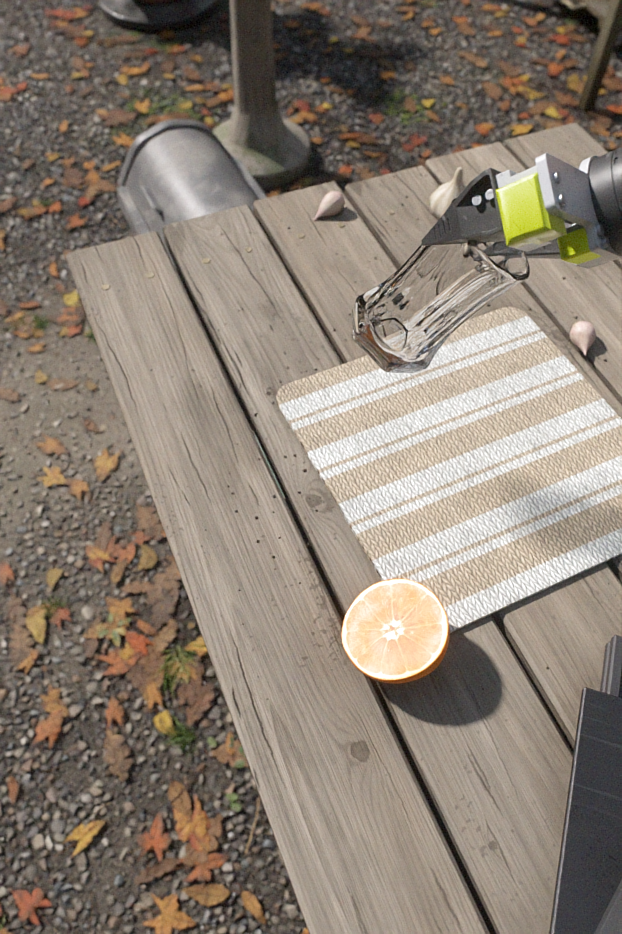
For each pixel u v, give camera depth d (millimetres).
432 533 583
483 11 2716
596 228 406
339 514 598
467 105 2388
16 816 1241
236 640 541
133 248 773
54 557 1500
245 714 512
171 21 2612
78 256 767
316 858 463
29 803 1255
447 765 493
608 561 585
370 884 455
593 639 541
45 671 1377
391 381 668
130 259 764
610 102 2394
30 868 1197
